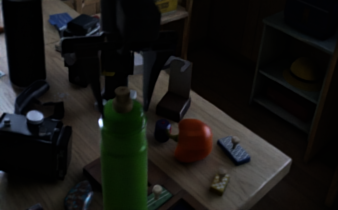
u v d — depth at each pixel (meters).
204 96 2.646
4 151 0.757
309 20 2.218
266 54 2.516
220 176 0.815
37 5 0.968
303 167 2.184
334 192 1.915
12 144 0.749
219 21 3.104
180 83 1.027
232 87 2.777
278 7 2.697
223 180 0.831
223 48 3.139
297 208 1.937
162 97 1.029
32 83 0.998
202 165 0.880
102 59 0.928
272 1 2.719
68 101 1.016
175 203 0.765
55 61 1.167
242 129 1.002
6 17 0.957
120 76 0.978
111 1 0.513
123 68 0.932
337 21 2.250
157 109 1.004
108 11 0.510
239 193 0.825
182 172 0.856
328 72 1.978
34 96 0.978
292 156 2.249
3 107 0.967
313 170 2.173
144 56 0.589
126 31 0.453
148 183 0.799
